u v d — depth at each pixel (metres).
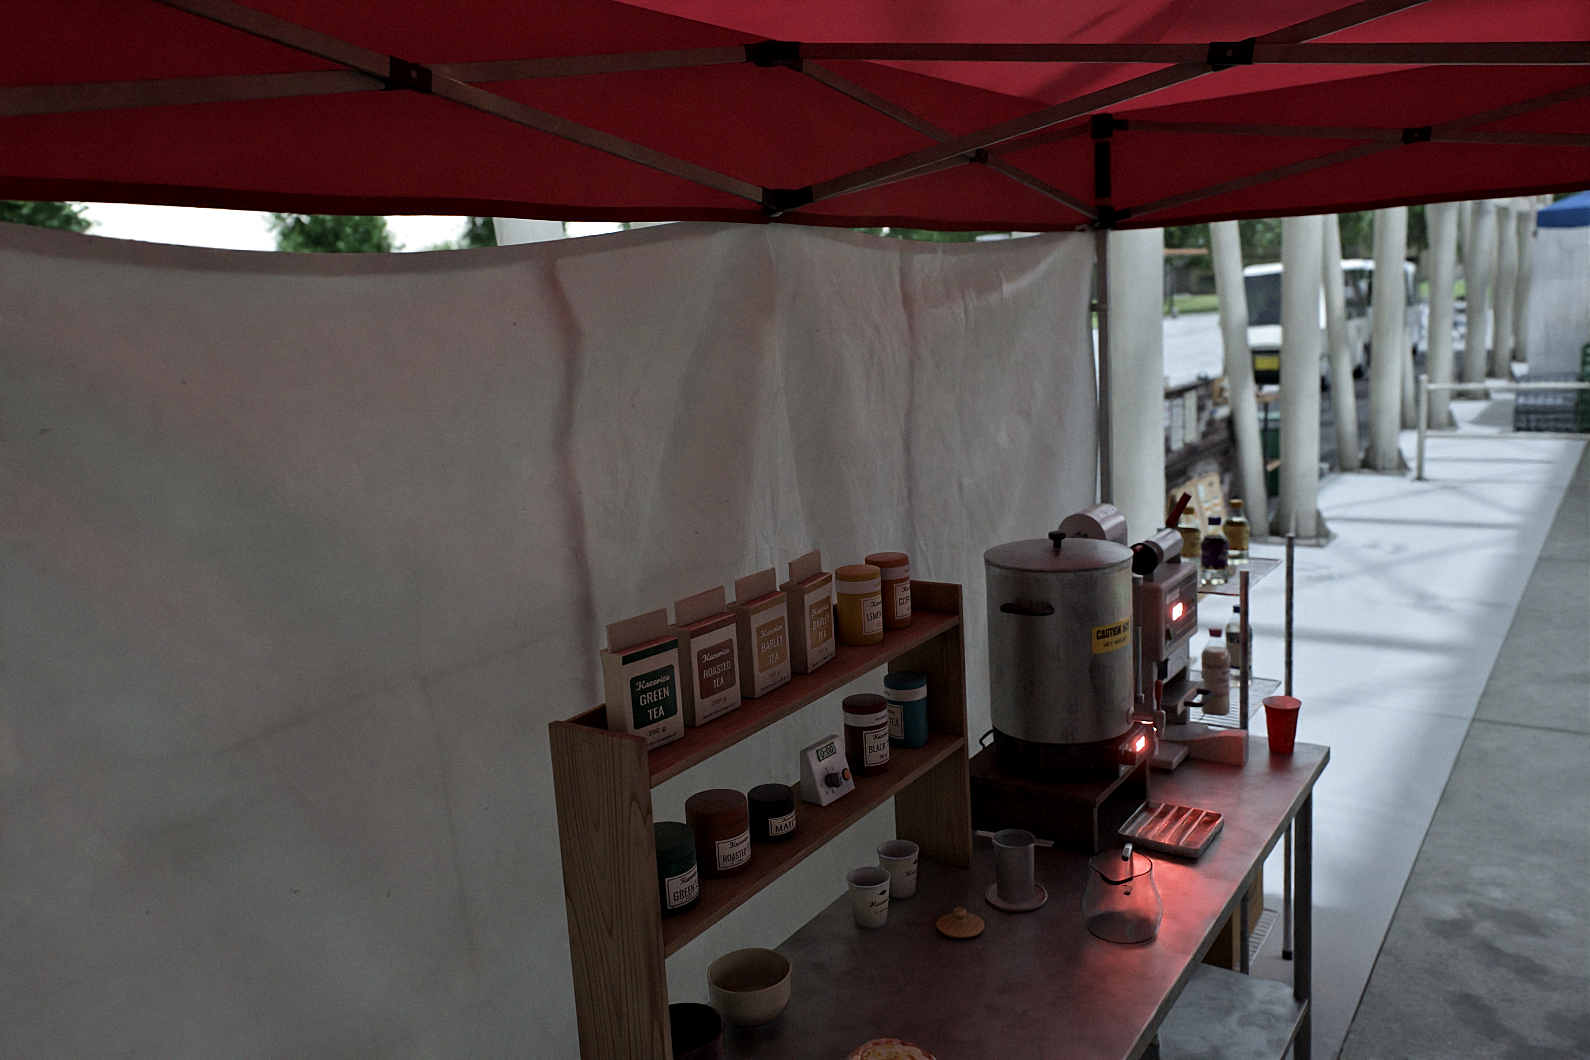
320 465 1.411
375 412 1.473
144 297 1.275
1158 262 5.418
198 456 1.290
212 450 1.302
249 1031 1.401
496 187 1.607
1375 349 10.709
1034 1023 1.728
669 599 1.993
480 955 1.653
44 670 1.218
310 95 1.378
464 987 1.628
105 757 1.276
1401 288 10.560
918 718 2.098
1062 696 2.224
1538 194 2.766
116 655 1.242
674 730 1.573
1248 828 2.293
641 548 1.949
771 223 2.131
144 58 1.232
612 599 1.850
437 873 1.597
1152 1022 1.730
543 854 1.763
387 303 1.513
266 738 1.395
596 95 1.756
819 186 2.031
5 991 1.192
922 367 2.597
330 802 1.461
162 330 1.289
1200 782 2.512
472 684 1.637
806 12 2.027
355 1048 1.536
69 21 1.174
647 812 1.460
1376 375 10.733
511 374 1.636
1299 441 8.159
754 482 2.073
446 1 1.525
